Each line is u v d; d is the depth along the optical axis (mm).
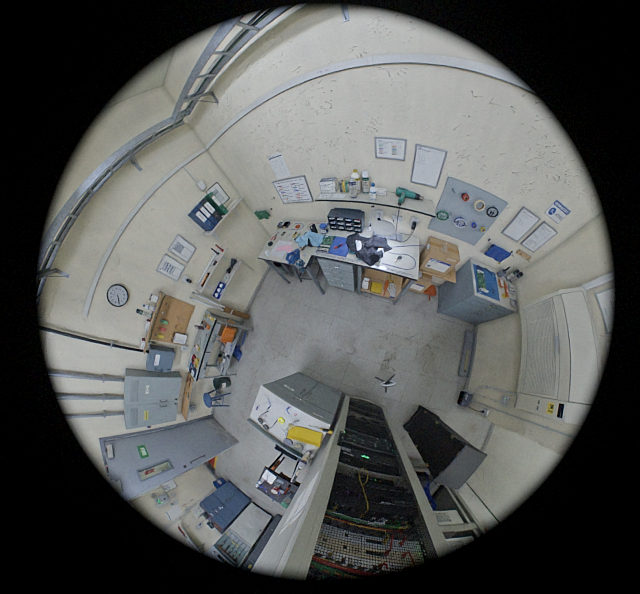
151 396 575
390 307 1864
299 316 2130
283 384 1159
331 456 413
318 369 1746
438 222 930
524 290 549
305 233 1586
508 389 423
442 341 1469
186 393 1126
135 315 602
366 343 1751
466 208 646
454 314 1412
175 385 955
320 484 225
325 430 701
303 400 995
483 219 605
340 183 957
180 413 981
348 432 729
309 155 835
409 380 1402
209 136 583
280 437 728
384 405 1345
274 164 978
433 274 1306
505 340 709
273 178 1159
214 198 1030
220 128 527
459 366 1240
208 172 938
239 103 334
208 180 997
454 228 874
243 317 2210
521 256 503
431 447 540
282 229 1753
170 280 998
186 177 737
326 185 1005
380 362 1604
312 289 2269
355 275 1674
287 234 1652
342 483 245
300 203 1448
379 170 789
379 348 1682
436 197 751
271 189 1326
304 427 750
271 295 2417
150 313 741
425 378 1346
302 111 457
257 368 1920
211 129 510
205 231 1265
